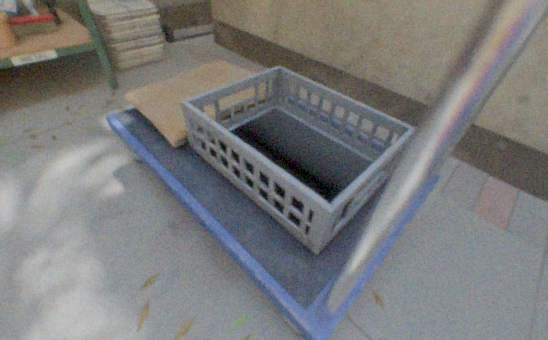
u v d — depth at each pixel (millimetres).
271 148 725
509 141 889
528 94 801
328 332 420
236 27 1574
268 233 541
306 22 1225
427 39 919
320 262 502
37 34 1076
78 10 1384
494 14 124
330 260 507
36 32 1072
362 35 1071
